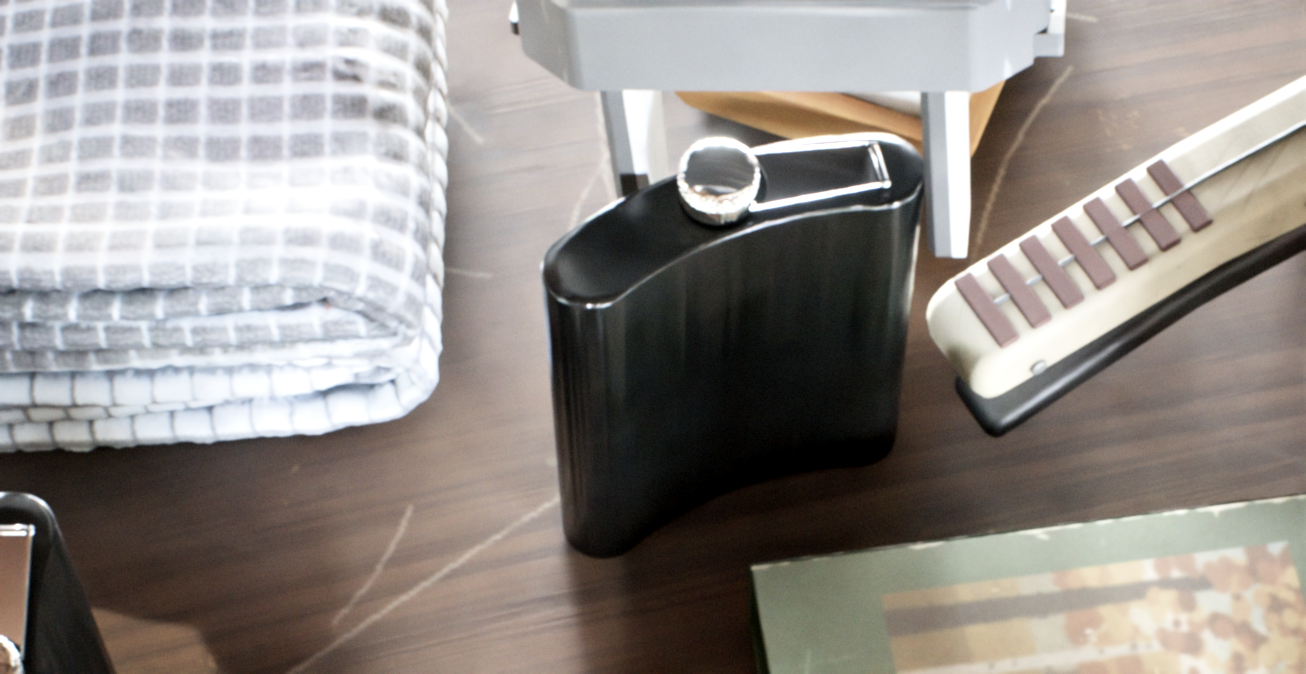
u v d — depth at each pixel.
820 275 0.698
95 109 0.750
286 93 0.753
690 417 0.733
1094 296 0.735
